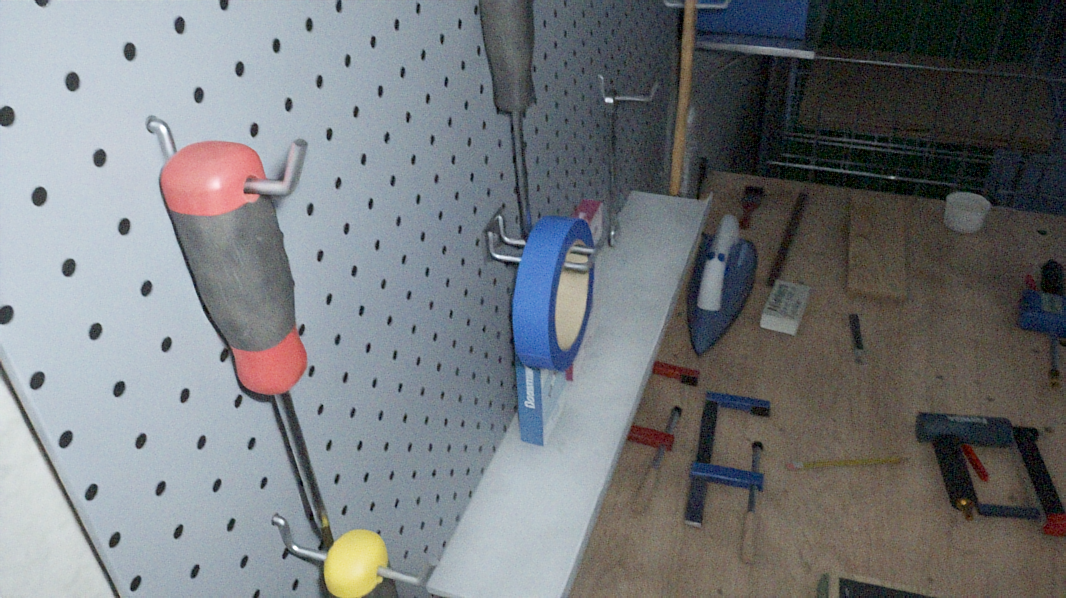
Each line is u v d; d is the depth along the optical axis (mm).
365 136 437
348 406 470
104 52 273
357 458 491
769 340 1482
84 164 273
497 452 736
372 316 478
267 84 354
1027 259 1649
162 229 311
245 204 298
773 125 2550
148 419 322
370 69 430
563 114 752
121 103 283
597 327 858
